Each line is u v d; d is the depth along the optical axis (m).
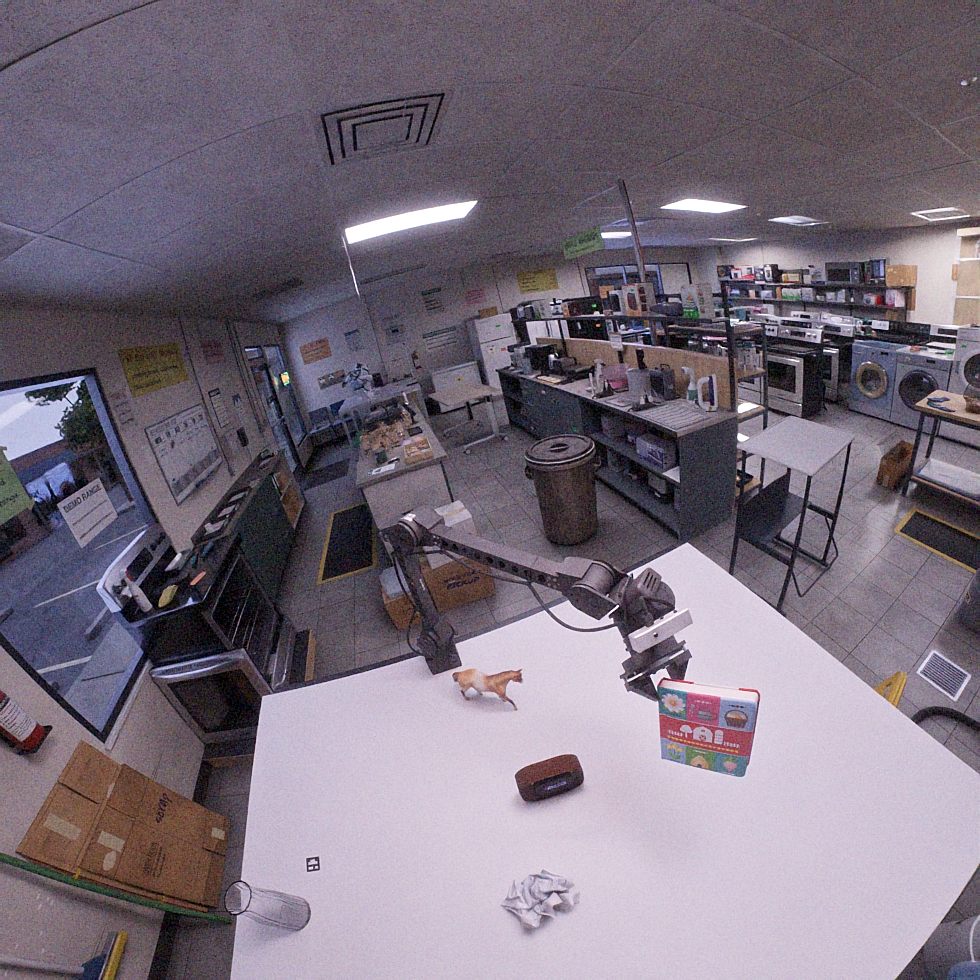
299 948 0.386
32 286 0.919
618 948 0.344
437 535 0.777
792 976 0.218
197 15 0.355
